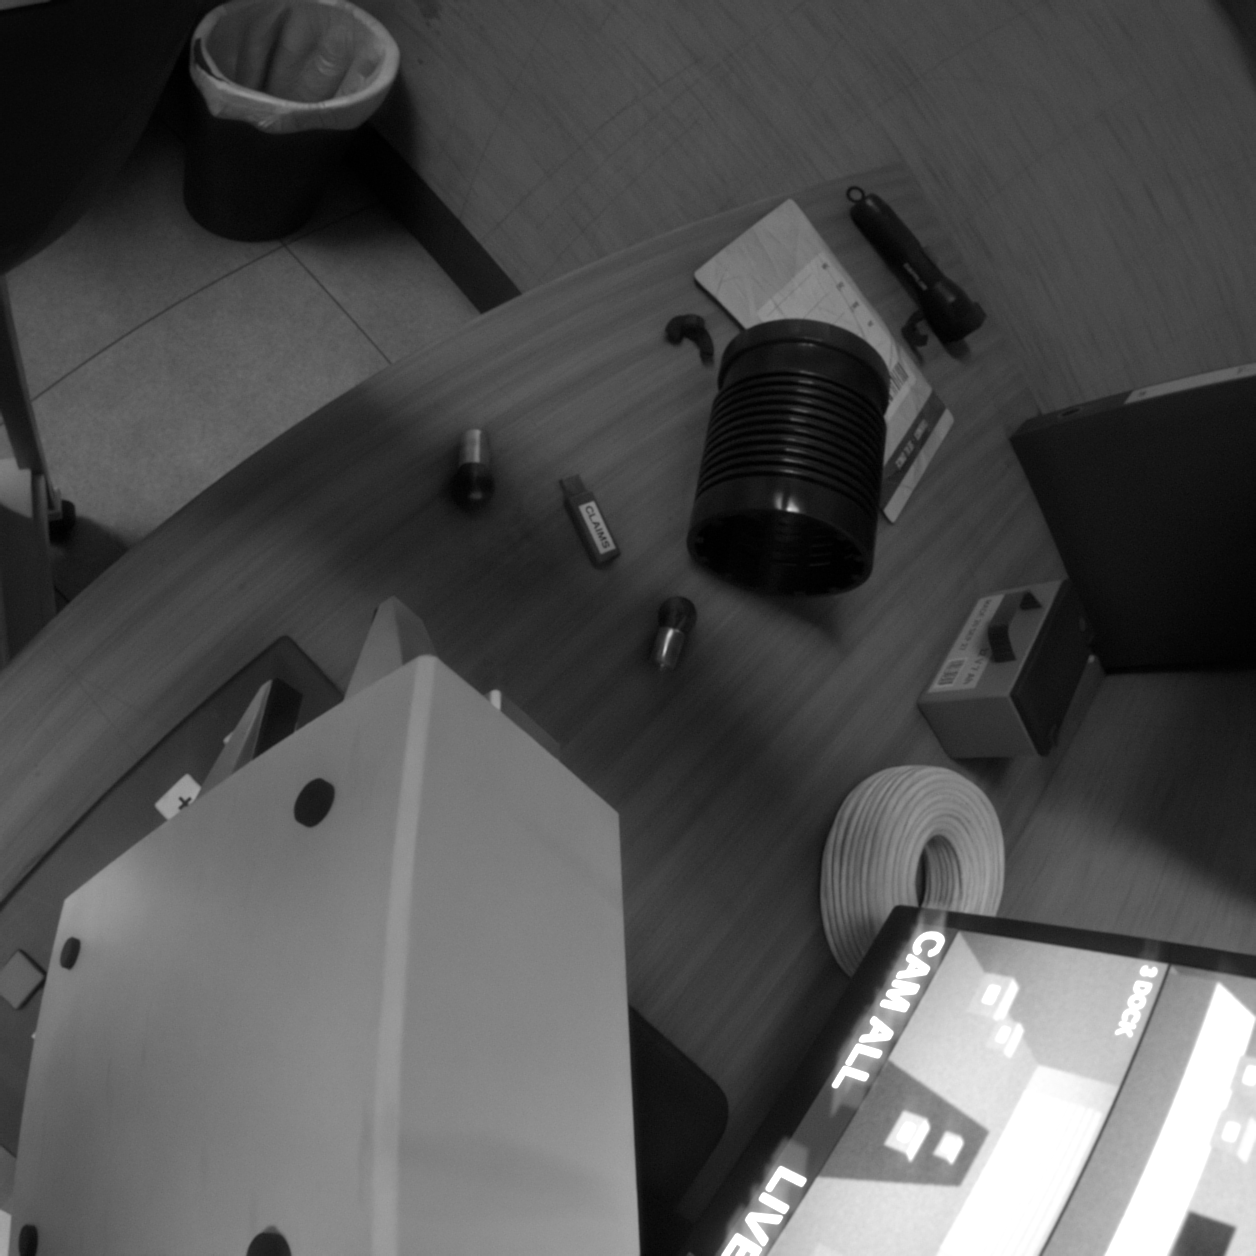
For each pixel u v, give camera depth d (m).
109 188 0.605
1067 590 0.519
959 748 0.583
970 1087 0.310
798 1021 0.550
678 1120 0.484
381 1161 0.065
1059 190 0.434
